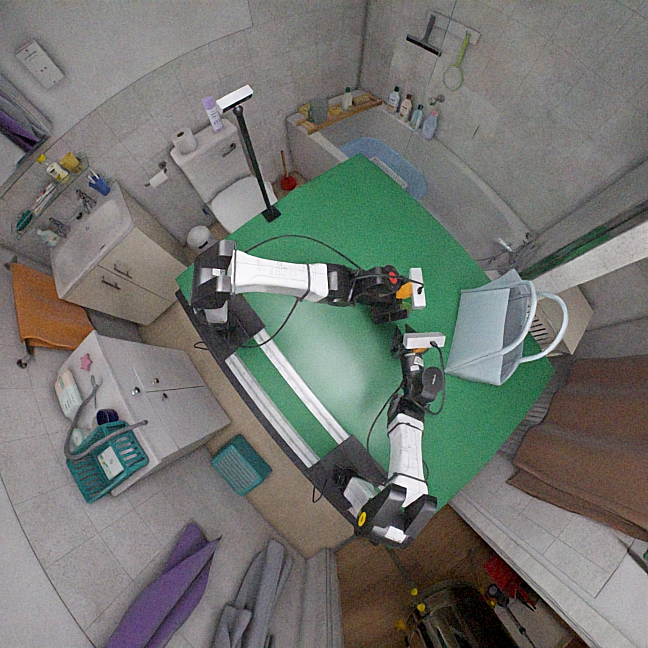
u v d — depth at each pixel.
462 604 0.723
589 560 0.334
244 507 1.280
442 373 0.449
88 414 0.686
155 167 1.081
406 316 0.559
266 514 1.357
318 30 0.907
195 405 1.186
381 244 0.899
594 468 0.443
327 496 0.711
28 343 0.588
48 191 0.650
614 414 0.504
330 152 1.301
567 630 0.644
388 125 1.482
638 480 0.310
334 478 0.683
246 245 0.898
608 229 0.416
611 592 0.241
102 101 0.618
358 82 1.421
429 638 0.622
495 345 0.575
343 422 0.765
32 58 0.328
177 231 1.596
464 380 0.791
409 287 0.528
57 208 0.793
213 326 0.653
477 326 0.677
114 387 0.714
